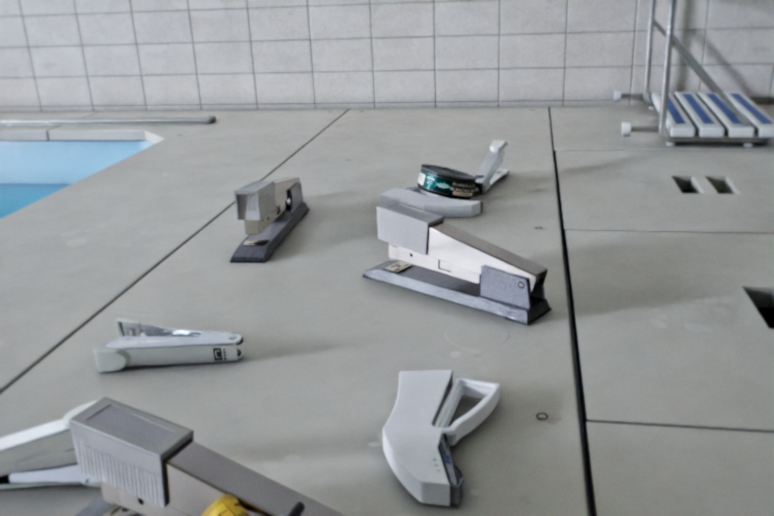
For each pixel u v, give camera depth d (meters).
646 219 1.044
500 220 1.060
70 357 0.728
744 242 0.947
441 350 0.711
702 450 0.555
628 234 0.991
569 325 0.751
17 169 1.900
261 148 1.552
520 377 0.660
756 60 1.753
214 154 1.518
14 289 0.895
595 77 1.826
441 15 1.835
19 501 0.530
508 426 0.591
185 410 0.631
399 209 0.845
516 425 0.592
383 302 0.818
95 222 1.127
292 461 0.560
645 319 0.758
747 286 0.823
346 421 0.607
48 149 1.865
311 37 1.907
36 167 1.888
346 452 0.568
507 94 1.875
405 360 0.696
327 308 0.809
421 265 0.839
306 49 1.920
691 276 0.854
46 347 0.750
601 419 0.598
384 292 0.843
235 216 1.127
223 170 1.392
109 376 0.690
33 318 0.816
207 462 0.444
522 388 0.643
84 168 1.867
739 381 0.642
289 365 0.696
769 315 1.007
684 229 1.000
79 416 0.468
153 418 0.469
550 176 1.264
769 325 1.012
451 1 1.821
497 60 1.850
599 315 0.771
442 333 0.744
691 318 0.756
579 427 0.588
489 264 0.775
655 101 1.691
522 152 1.429
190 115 1.947
